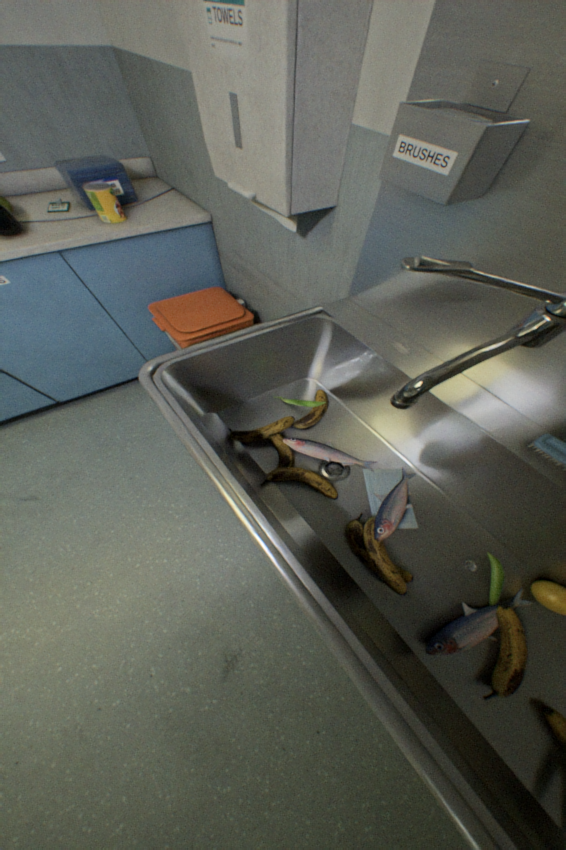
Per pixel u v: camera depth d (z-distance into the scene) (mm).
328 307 666
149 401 1547
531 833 384
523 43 274
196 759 840
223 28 384
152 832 765
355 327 630
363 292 640
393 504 614
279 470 641
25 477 1288
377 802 809
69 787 802
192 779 819
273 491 657
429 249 465
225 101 461
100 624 1006
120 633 995
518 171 329
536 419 500
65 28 777
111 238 896
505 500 545
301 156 450
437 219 428
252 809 794
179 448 1398
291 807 798
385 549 561
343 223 573
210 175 843
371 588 571
